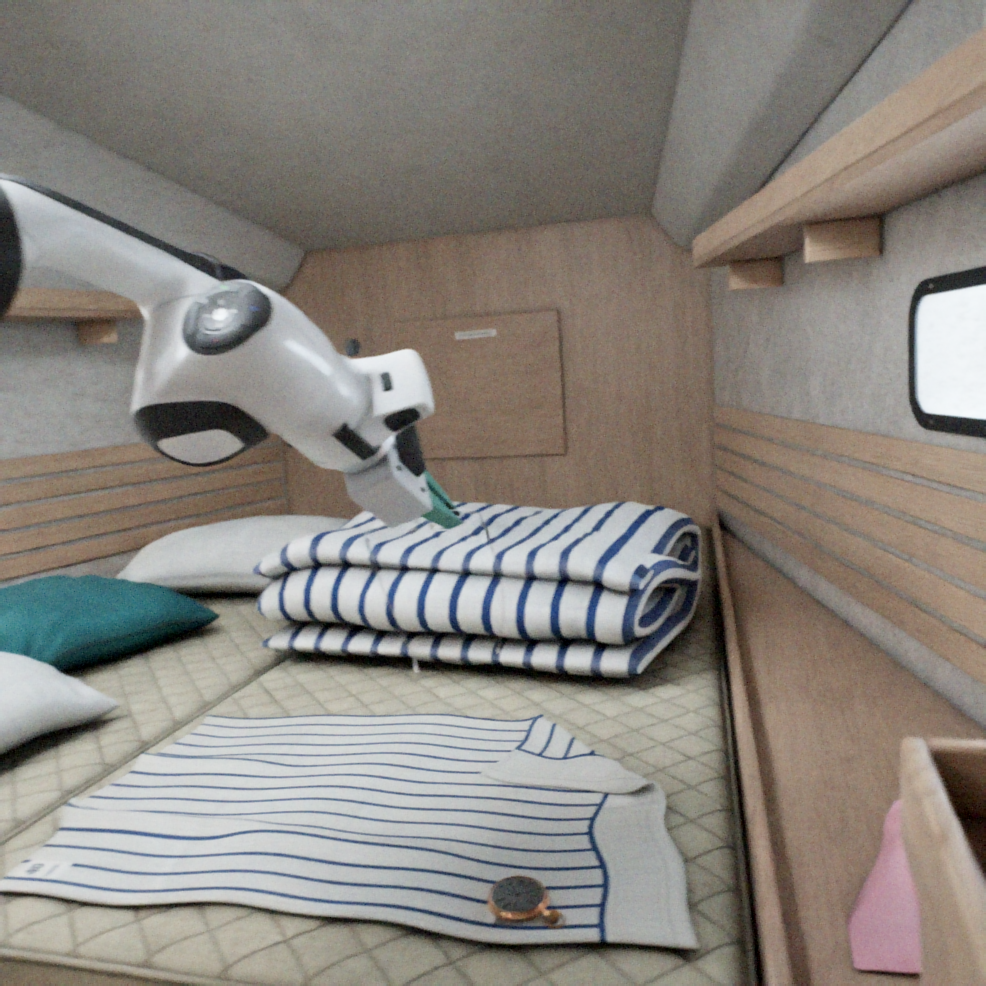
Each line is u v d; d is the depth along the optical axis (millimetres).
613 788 929
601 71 1757
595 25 1614
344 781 999
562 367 2536
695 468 2473
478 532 1488
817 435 1591
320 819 915
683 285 2415
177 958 726
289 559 1405
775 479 1871
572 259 2487
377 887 786
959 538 1109
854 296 1401
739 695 1127
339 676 1371
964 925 332
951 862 364
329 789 981
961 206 1056
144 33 1647
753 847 782
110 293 2123
